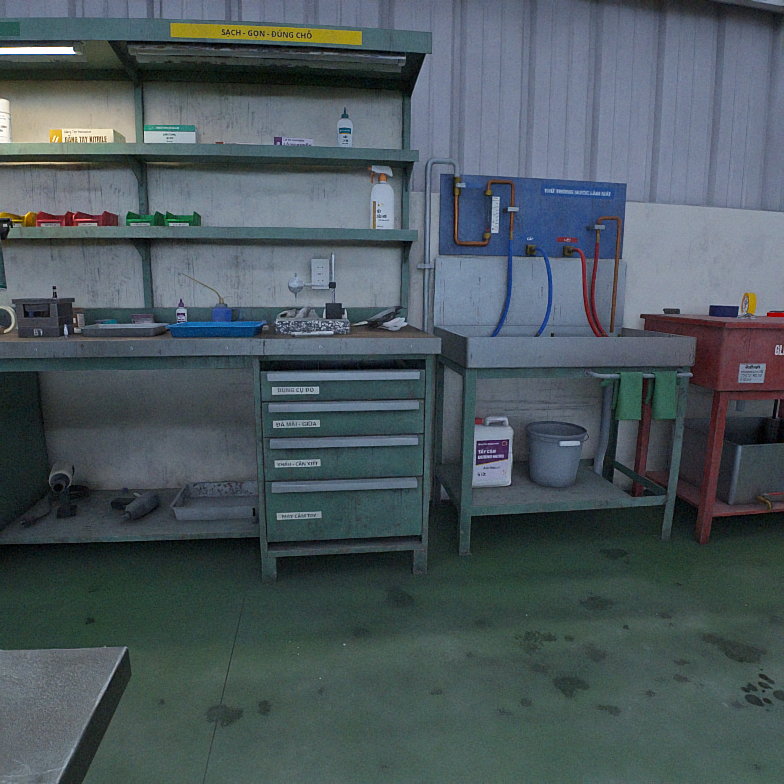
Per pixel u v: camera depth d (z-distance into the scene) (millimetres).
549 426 2396
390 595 1790
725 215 2526
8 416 1985
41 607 1664
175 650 1489
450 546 2140
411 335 1826
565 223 2425
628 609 1704
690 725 1222
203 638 1546
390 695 1337
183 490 2200
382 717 1264
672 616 1661
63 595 1737
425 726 1237
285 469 1782
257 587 1826
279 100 2158
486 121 2461
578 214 2424
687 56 2520
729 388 2006
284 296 2310
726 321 1946
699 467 2382
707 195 2695
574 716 1263
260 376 1732
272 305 2311
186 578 1871
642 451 2559
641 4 2445
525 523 2353
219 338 1673
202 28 1675
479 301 2425
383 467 1825
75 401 2299
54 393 2281
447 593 1805
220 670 1414
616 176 2588
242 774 1096
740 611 1676
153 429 2366
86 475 2365
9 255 2131
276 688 1354
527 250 2400
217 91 2121
